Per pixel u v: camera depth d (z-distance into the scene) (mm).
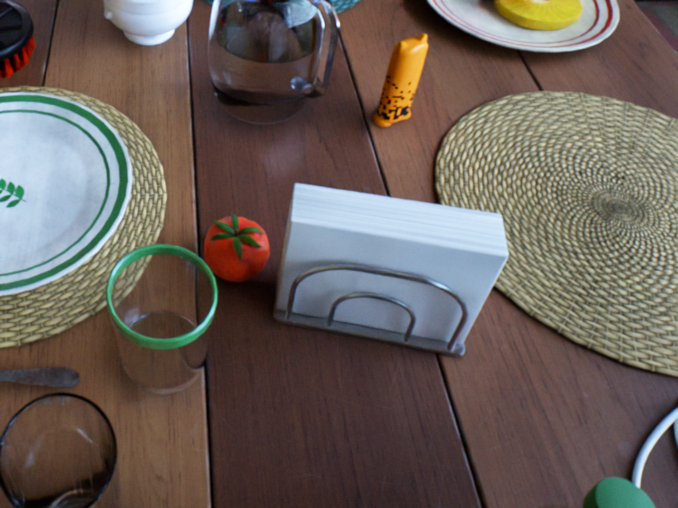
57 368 578
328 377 567
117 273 544
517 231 655
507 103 775
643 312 590
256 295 623
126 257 547
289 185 711
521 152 723
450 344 569
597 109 763
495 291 615
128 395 564
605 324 584
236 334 597
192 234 674
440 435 530
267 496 506
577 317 589
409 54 699
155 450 532
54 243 658
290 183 713
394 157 732
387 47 860
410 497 501
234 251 608
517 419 536
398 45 699
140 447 534
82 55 876
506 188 691
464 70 824
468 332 589
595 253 634
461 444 525
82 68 858
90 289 630
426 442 527
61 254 642
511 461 515
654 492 496
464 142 736
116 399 562
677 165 703
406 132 757
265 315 609
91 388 569
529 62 829
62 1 963
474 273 516
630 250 634
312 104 794
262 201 698
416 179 710
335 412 546
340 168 724
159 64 857
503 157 720
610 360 566
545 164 711
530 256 635
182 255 553
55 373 574
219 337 596
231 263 606
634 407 539
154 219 684
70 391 568
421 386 558
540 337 583
